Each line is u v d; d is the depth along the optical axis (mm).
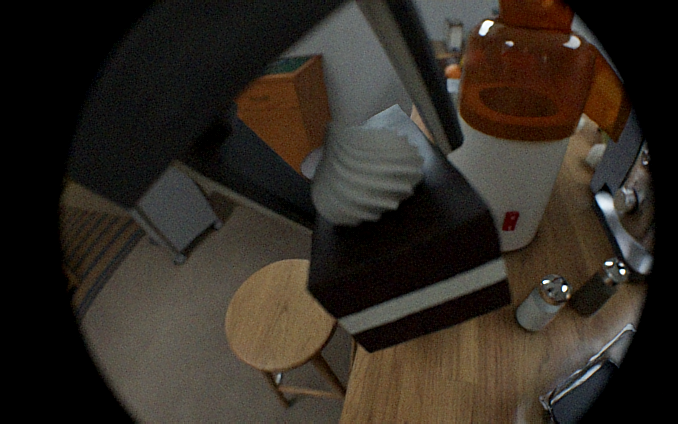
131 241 1880
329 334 609
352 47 1470
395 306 77
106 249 1851
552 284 249
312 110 1520
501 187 301
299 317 647
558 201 440
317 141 1636
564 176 483
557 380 256
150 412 1039
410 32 53
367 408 267
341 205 69
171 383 1143
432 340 310
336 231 83
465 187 69
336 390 770
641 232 296
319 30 1438
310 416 1020
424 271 68
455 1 1179
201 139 69
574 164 505
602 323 287
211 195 2165
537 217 334
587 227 393
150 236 1795
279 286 716
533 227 346
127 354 1252
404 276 69
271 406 1057
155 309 1445
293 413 1032
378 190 66
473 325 315
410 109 1659
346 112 1783
